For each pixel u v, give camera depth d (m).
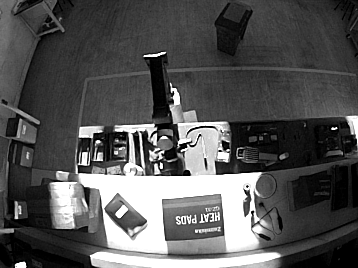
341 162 0.627
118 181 0.725
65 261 0.574
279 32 2.209
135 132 1.148
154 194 0.697
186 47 2.263
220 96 2.034
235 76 2.083
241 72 2.090
